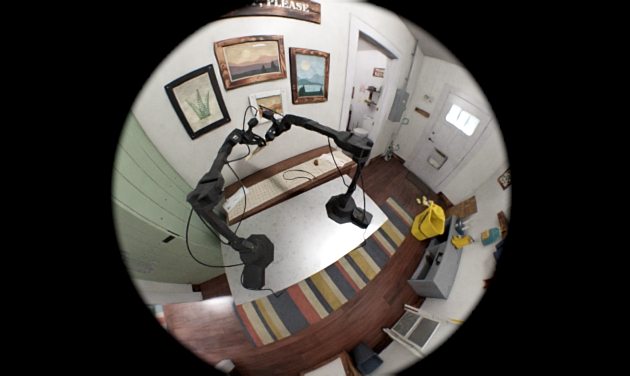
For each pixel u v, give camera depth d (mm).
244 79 383
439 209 1047
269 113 418
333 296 927
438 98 883
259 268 432
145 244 177
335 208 610
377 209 666
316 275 1083
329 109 870
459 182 1176
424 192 1786
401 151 2226
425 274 857
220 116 463
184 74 168
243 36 183
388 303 789
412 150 1954
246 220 624
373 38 366
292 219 636
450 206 1478
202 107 357
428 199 1679
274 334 624
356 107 2628
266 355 425
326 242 554
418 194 1762
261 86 478
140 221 143
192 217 505
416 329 329
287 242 554
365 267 1105
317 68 524
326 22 237
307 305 869
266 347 499
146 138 191
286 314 794
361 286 971
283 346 534
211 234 637
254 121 437
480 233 445
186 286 626
